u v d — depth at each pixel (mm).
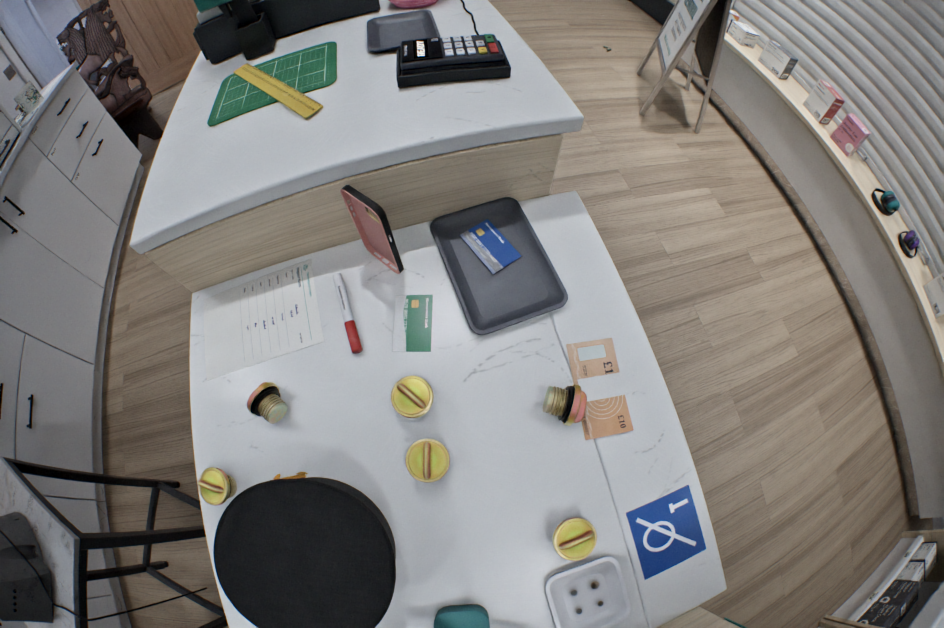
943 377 739
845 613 745
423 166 484
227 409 484
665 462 448
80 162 1136
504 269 555
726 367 1239
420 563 411
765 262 1409
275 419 456
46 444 793
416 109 474
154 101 2101
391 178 488
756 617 872
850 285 1284
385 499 441
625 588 378
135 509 1050
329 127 468
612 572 392
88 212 1218
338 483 406
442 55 465
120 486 1079
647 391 485
